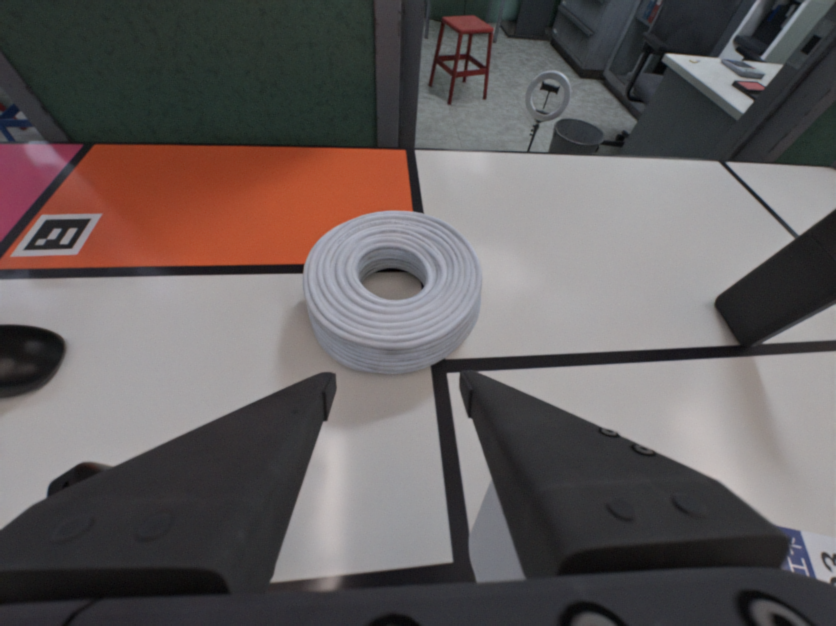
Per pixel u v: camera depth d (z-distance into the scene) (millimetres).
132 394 273
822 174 587
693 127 1208
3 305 308
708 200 504
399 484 252
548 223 440
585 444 72
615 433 76
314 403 94
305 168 464
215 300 331
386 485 251
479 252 399
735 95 1098
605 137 2426
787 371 339
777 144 725
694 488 58
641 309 370
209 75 516
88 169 428
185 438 72
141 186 417
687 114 1228
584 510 53
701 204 496
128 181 420
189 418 266
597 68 2961
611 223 451
